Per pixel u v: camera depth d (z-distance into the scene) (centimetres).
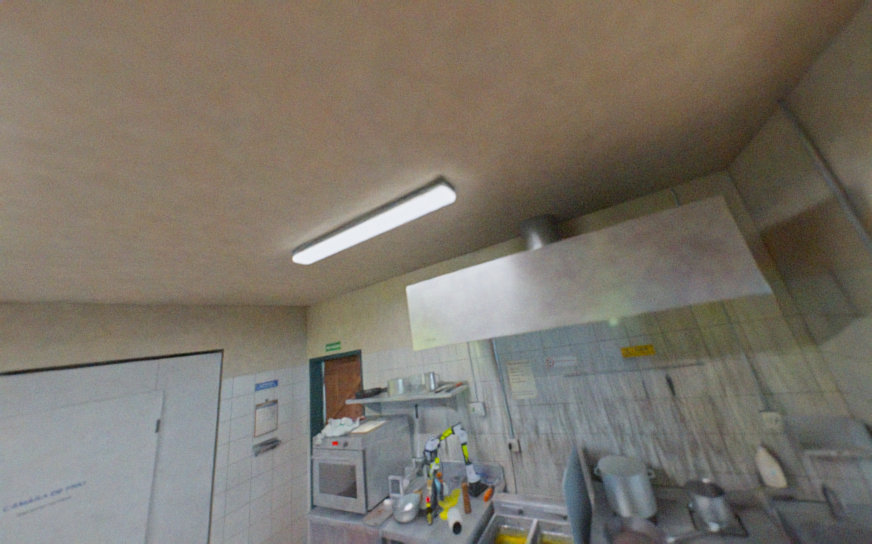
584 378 198.3
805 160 119.1
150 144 86.9
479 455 225.5
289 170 109.4
